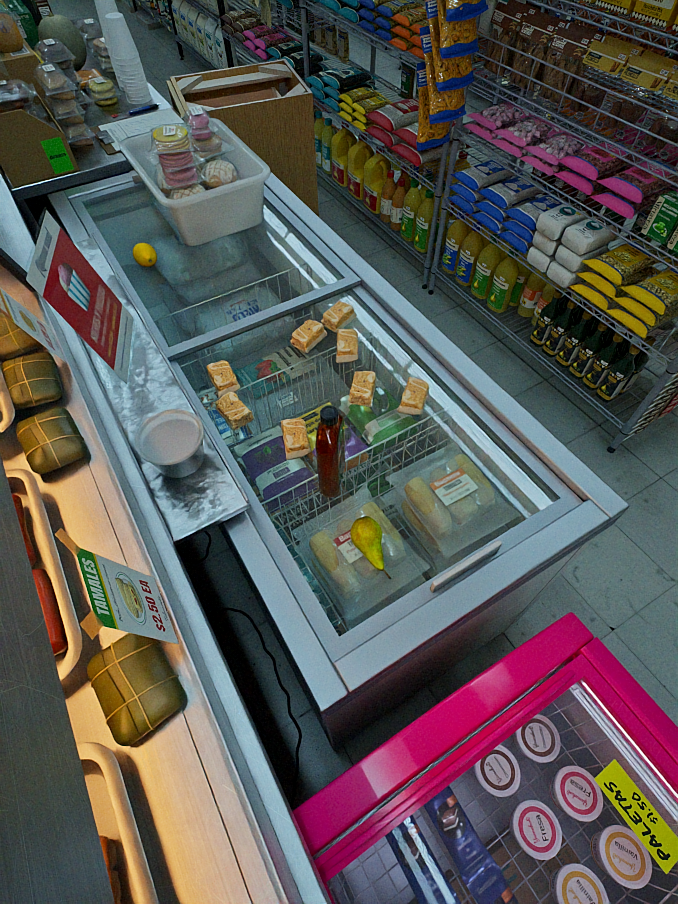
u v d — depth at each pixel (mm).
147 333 1185
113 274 1316
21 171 1617
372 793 705
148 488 885
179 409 1049
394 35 2101
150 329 1265
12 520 451
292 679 1575
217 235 1477
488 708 767
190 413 943
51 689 368
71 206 1588
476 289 2315
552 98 1632
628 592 1711
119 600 530
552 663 832
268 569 889
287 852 573
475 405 1121
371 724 1501
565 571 1757
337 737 1178
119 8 5303
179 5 4105
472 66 1839
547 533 918
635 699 818
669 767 758
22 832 286
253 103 2021
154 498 928
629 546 1806
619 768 740
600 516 935
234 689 669
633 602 1692
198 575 1776
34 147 1591
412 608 866
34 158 1611
